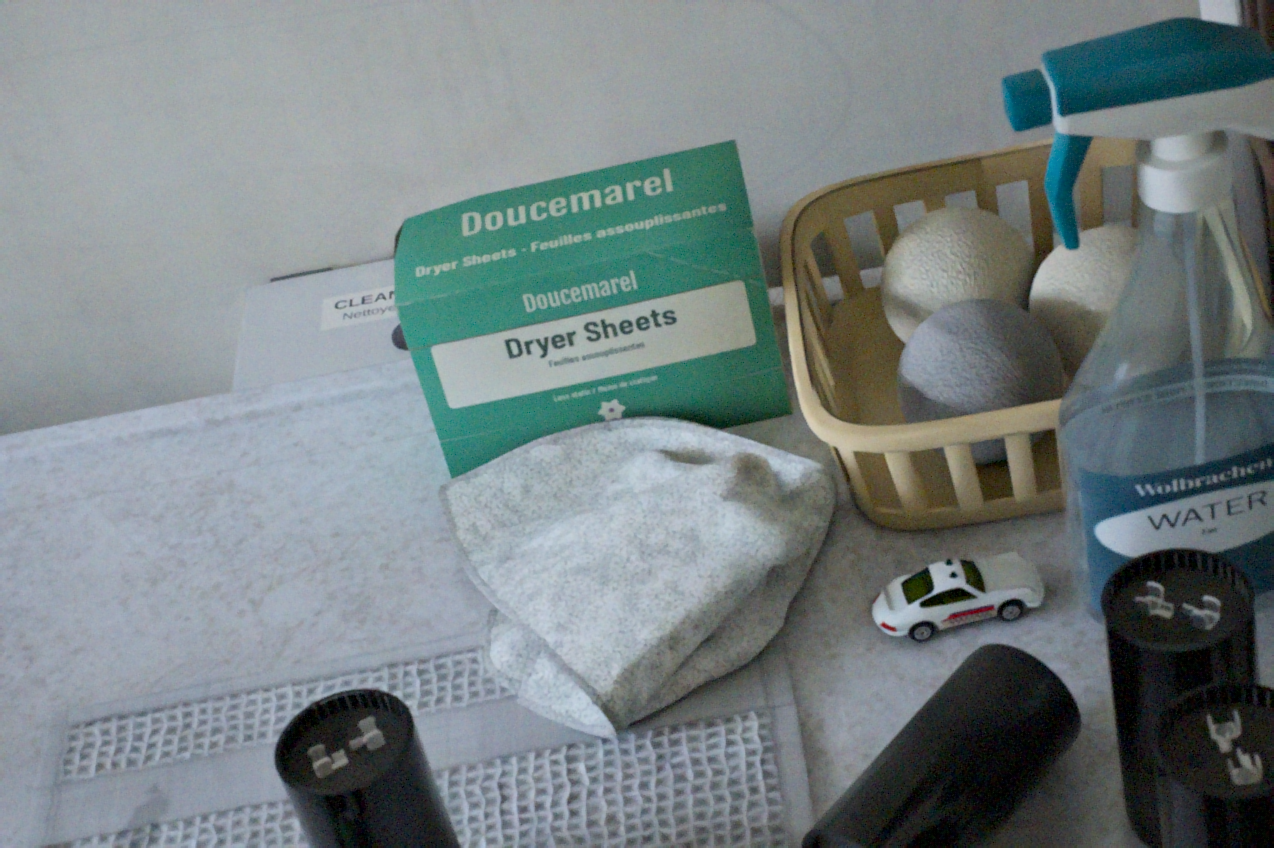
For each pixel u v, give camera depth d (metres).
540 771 1.010
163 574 1.167
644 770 0.999
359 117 1.318
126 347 1.406
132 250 1.365
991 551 1.062
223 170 1.335
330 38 1.288
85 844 1.033
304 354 1.311
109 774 1.063
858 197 1.180
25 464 1.262
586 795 0.994
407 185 1.346
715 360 1.139
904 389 1.077
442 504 1.147
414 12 1.281
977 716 0.918
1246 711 0.822
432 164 1.338
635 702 1.004
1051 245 1.195
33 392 1.423
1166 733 0.822
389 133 1.325
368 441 1.217
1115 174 1.362
